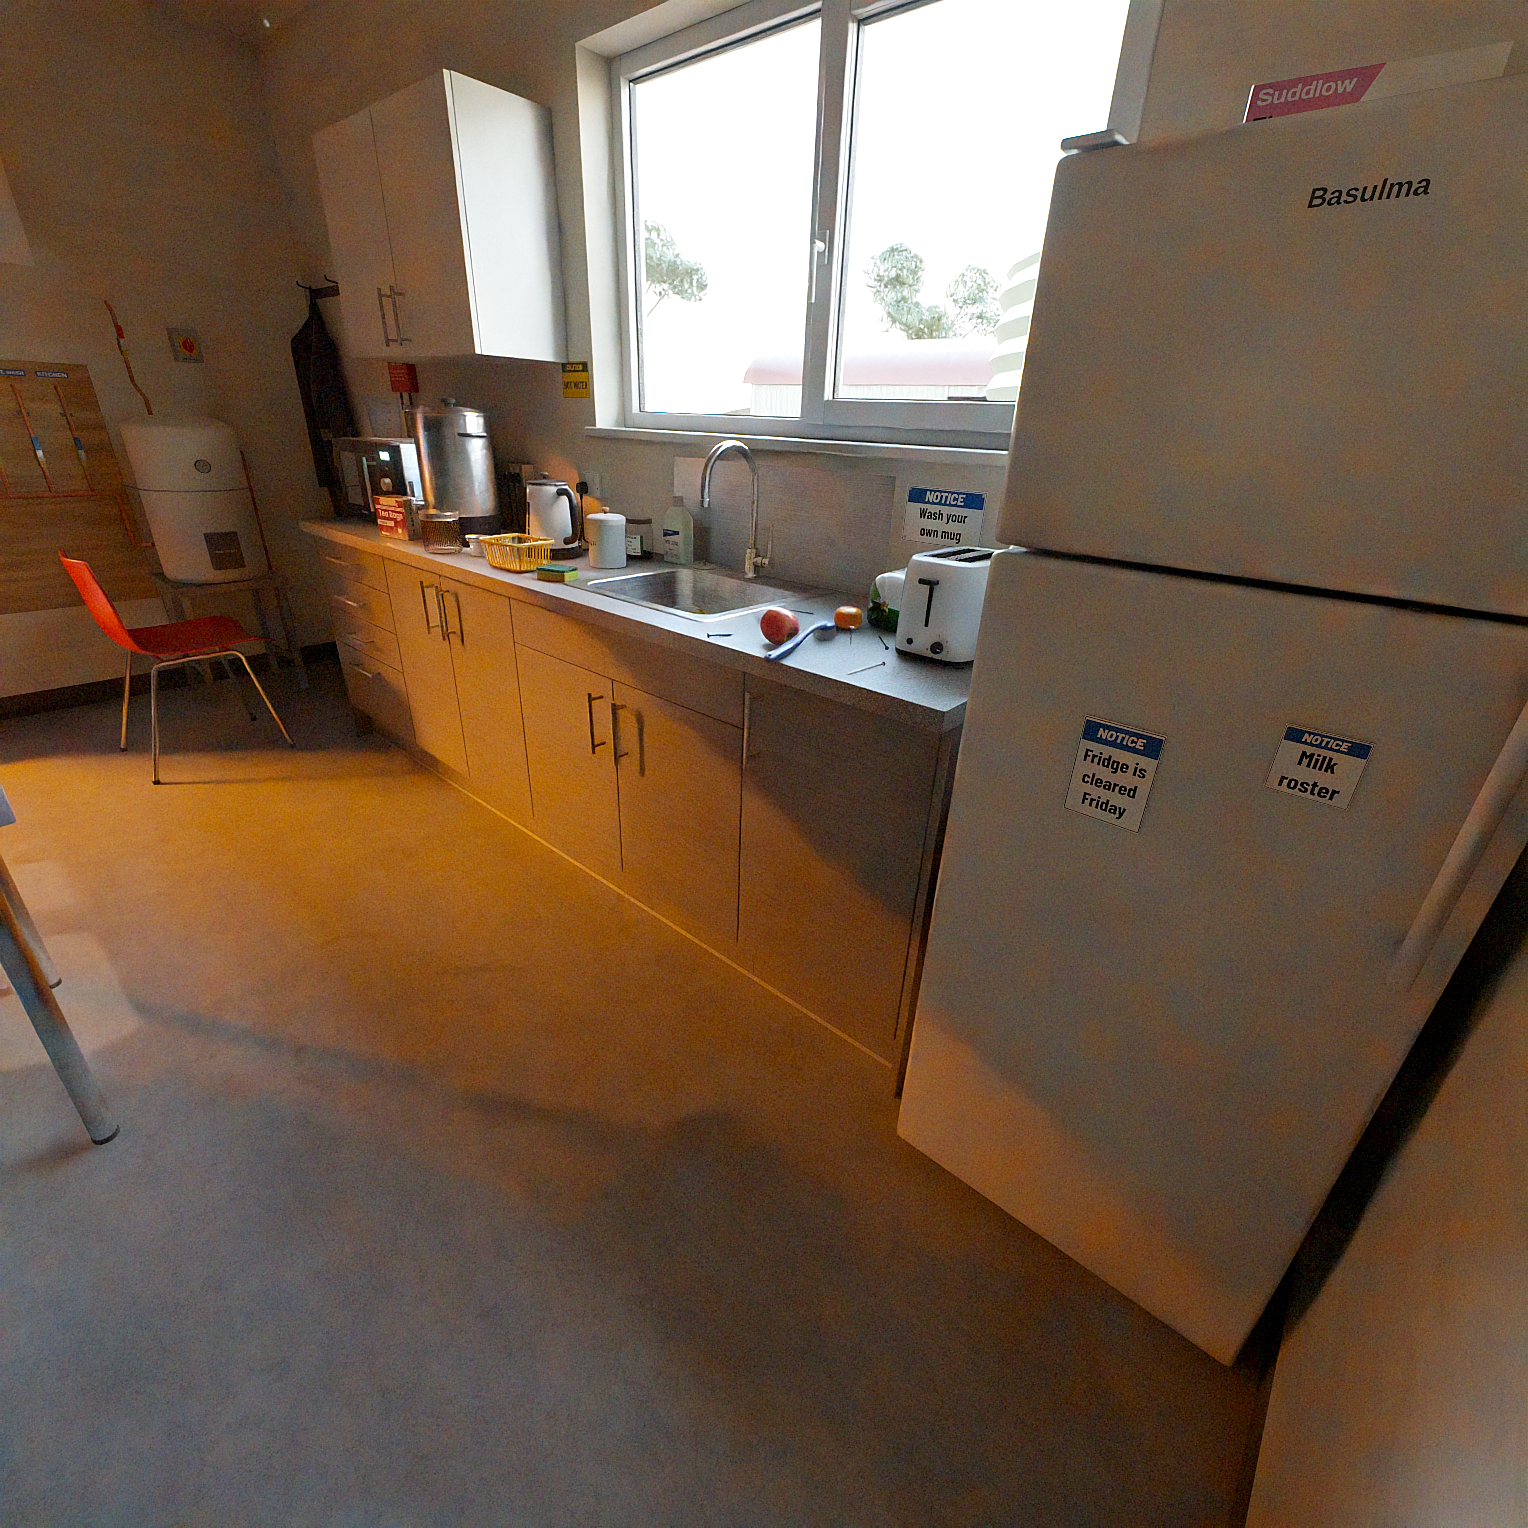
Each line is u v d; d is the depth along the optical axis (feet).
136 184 9.821
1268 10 3.703
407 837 8.033
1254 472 2.488
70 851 7.527
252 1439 3.333
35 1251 4.022
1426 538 2.256
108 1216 4.208
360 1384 3.536
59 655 10.670
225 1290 3.884
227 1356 3.617
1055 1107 3.832
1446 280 2.071
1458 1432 1.666
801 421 6.671
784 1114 5.012
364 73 8.813
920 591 4.440
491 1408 3.471
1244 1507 3.071
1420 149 2.031
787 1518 3.165
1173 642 2.808
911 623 4.540
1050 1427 3.492
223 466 10.386
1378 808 2.539
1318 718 2.576
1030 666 3.210
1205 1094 3.266
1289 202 2.235
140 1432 3.339
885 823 4.476
